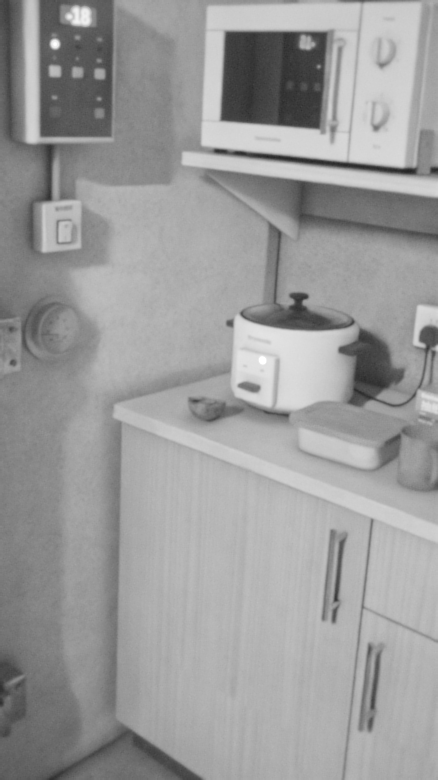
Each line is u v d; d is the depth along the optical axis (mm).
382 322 2073
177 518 1865
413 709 1561
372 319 2089
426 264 1972
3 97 1575
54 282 1751
